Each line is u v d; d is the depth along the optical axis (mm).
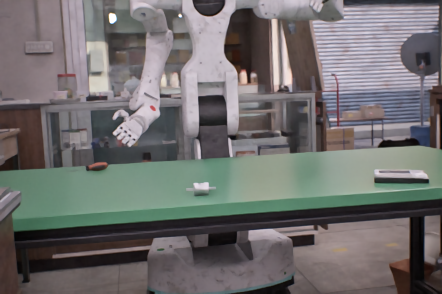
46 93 4168
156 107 1936
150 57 2026
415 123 9762
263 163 1593
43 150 2678
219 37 1850
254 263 1826
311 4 1439
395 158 1578
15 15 4065
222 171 1471
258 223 1088
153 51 2031
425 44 6757
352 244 3010
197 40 1838
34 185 1373
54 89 4176
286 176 1344
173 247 1869
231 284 1802
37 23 4088
